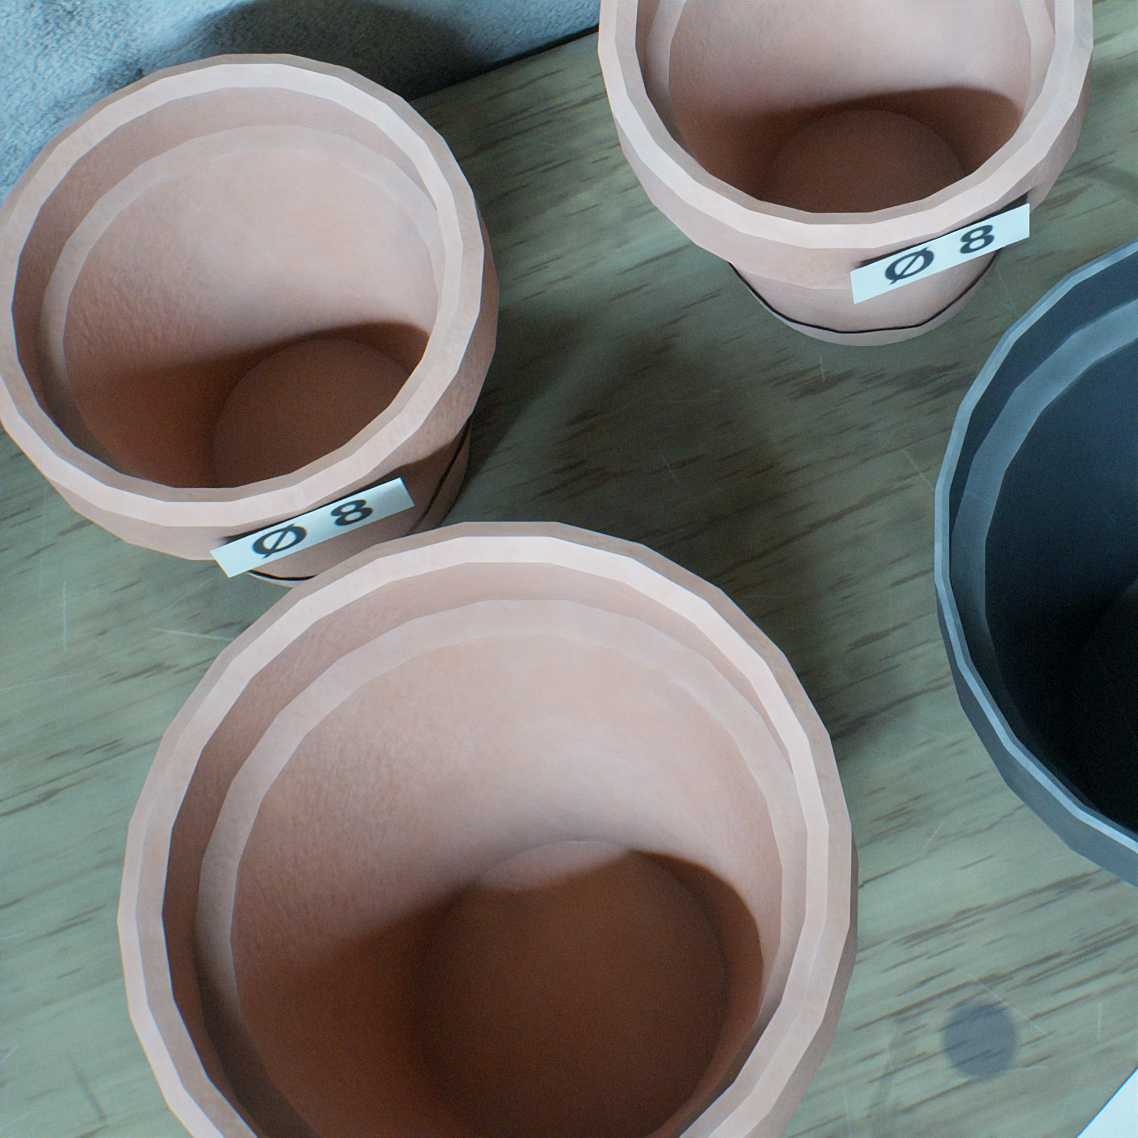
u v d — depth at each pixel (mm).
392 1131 431
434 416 450
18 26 498
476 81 555
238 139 485
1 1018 483
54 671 508
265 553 449
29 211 464
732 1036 443
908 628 504
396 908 466
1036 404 445
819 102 537
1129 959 479
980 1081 472
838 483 516
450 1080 469
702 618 412
